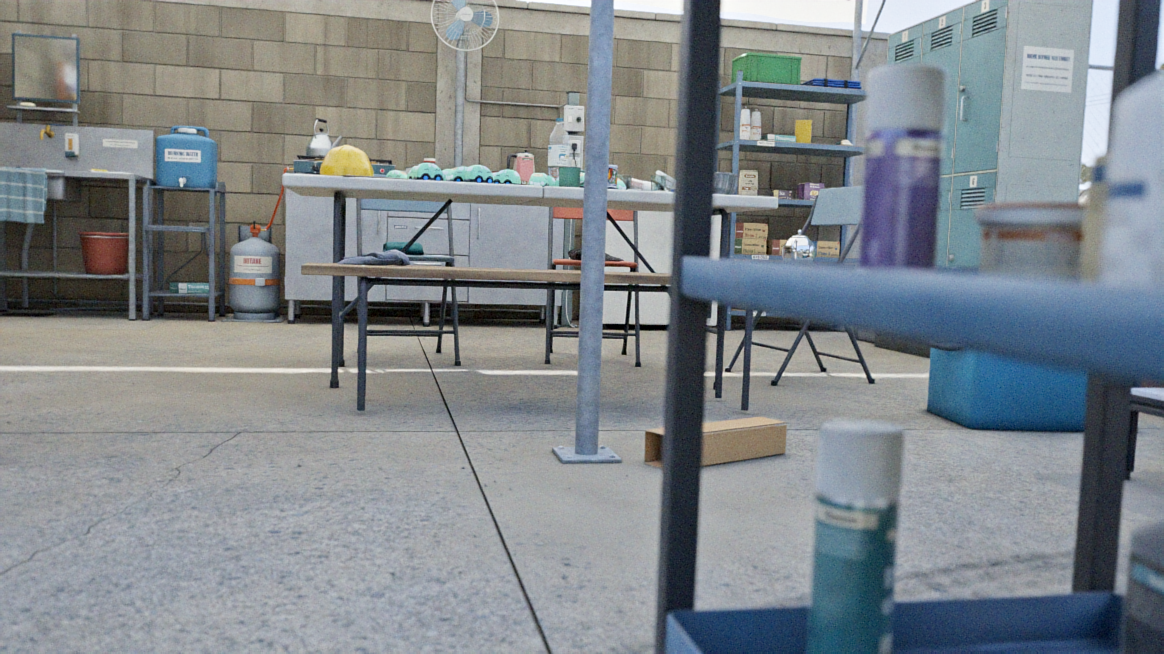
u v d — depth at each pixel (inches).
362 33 260.64
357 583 60.62
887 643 30.08
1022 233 27.66
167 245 255.21
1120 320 13.50
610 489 86.35
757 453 101.44
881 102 28.28
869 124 28.74
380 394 134.39
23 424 105.48
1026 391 123.18
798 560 68.27
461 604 57.74
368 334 180.66
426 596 58.83
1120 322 13.50
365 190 134.99
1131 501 88.72
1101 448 37.36
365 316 117.66
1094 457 37.67
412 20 262.93
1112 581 37.93
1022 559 70.33
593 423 98.10
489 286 125.51
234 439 101.67
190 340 192.71
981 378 122.69
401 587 60.20
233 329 217.81
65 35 246.09
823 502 30.08
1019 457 106.86
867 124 28.87
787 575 65.01
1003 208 27.95
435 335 184.05
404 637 52.66
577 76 273.36
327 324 238.51
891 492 29.48
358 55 260.90
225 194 248.56
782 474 94.59
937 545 73.02
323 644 51.38
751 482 90.85
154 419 110.88
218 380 141.86
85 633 51.70
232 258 238.60
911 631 36.13
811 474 95.03
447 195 141.14
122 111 250.40
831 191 171.60
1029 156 186.08
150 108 251.60
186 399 124.84
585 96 274.30
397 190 135.55
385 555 66.17
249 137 257.11
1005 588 63.98
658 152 279.96
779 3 281.30
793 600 60.37
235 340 195.60
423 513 76.66
